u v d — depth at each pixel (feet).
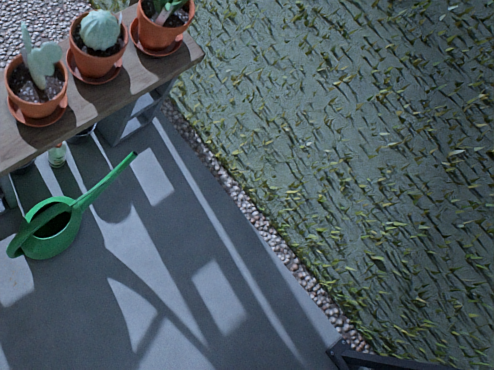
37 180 4.256
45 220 3.116
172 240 4.118
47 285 3.862
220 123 4.696
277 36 5.256
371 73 5.138
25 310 3.764
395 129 4.842
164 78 3.215
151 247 4.075
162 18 2.913
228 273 4.032
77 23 2.918
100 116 3.065
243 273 4.043
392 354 3.861
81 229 4.092
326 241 4.245
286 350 3.798
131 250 4.049
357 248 4.241
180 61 3.272
